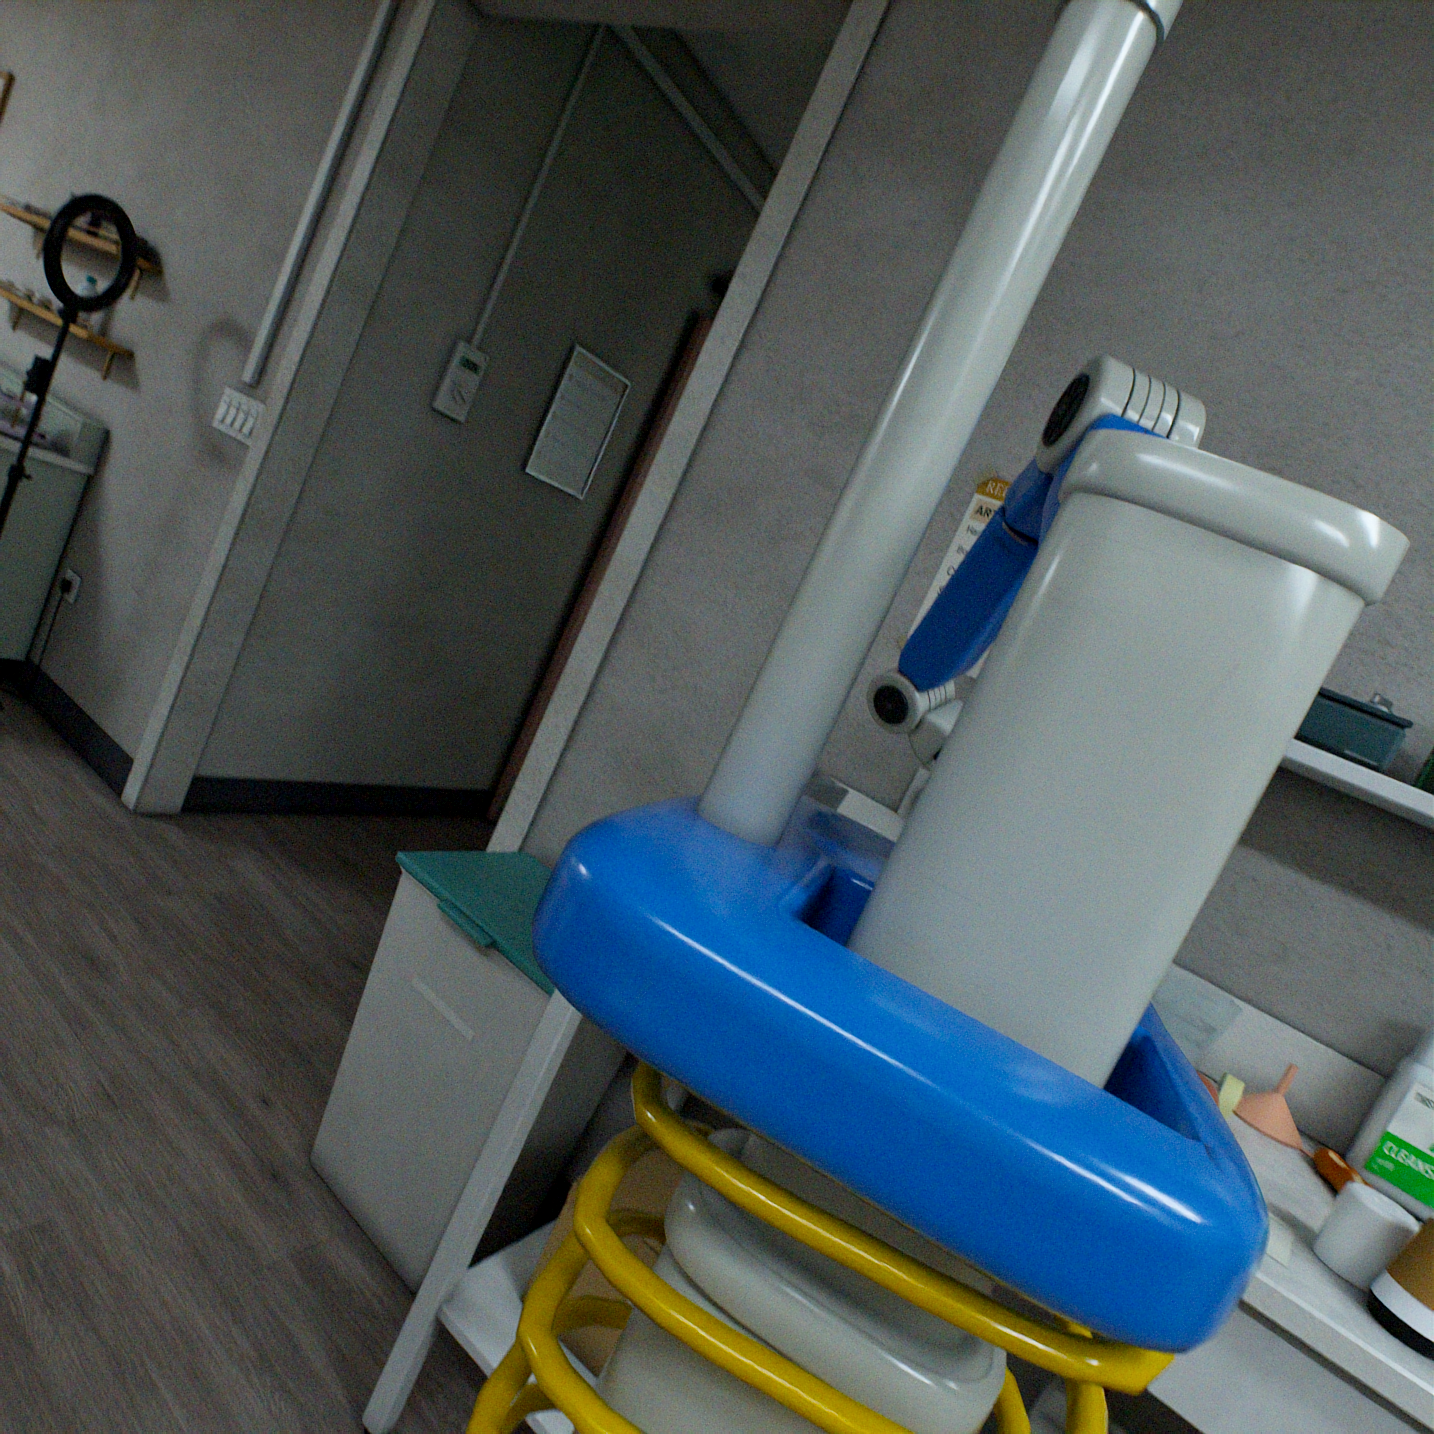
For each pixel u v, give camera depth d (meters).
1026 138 0.475
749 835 0.518
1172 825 0.403
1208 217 1.365
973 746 0.435
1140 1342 0.337
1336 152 1.291
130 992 1.883
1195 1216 0.333
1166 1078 0.443
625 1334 0.487
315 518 2.655
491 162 2.612
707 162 3.243
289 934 2.345
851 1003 0.371
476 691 3.463
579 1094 1.572
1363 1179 1.017
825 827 0.652
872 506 0.496
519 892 1.640
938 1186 0.346
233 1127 1.665
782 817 0.524
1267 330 1.310
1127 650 0.407
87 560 2.869
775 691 0.512
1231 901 1.257
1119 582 0.409
